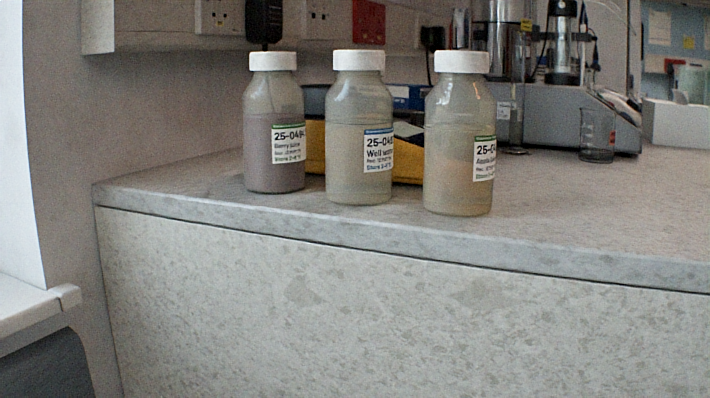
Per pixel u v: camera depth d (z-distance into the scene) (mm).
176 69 683
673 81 3002
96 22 521
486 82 805
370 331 456
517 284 393
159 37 574
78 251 567
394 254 436
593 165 674
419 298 430
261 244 486
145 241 553
